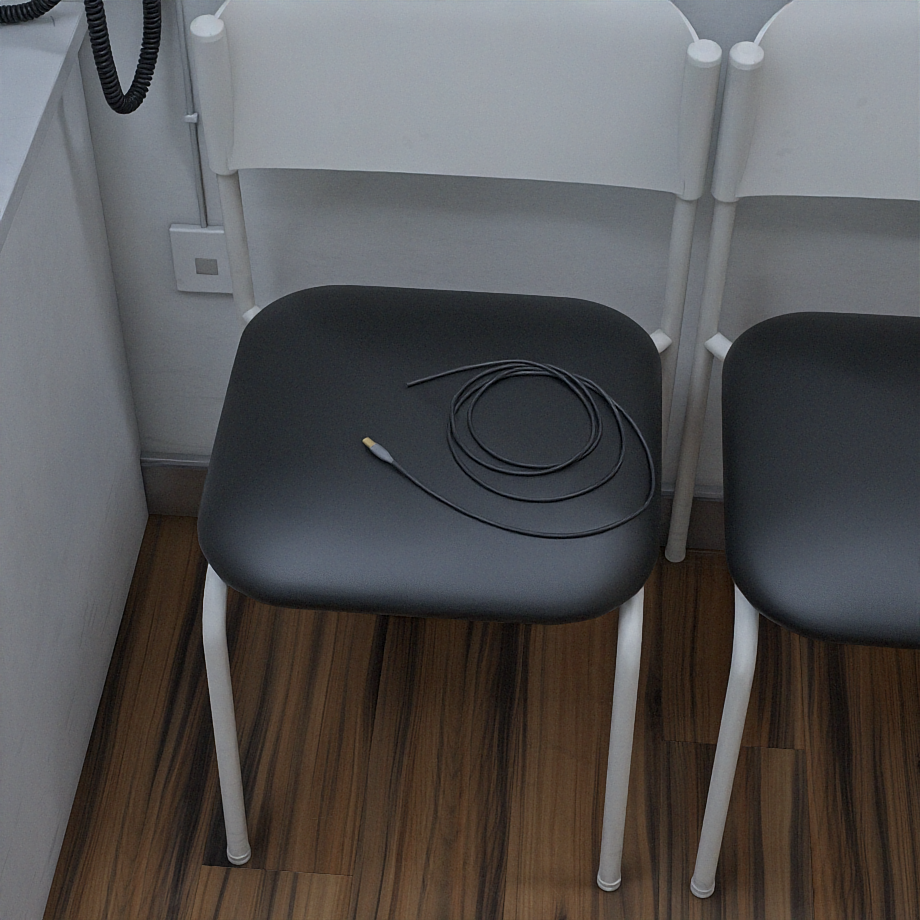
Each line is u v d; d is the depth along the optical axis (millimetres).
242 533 1758
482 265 2095
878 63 1797
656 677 2235
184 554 2361
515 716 2194
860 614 1711
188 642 2265
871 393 1858
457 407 1831
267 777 2133
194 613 2296
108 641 2227
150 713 2193
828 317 1977
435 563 1735
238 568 1748
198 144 2009
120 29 1916
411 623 2288
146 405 2288
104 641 2207
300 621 2289
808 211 2010
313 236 2085
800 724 2189
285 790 2122
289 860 2059
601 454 1810
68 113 1916
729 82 1761
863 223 2015
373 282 2125
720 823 1938
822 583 1722
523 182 2012
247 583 1744
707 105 1778
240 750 2158
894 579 1719
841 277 2069
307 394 1856
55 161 1879
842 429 1825
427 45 1823
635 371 1908
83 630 2105
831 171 1854
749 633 1765
